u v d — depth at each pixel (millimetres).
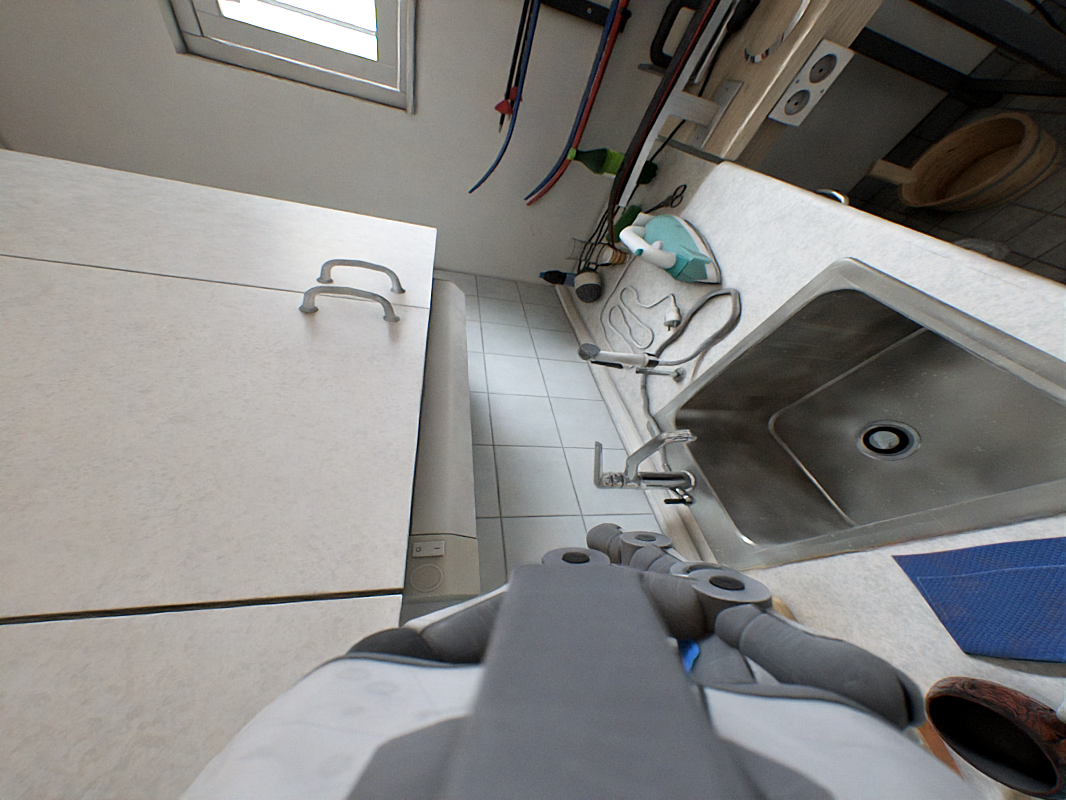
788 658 58
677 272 686
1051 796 257
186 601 209
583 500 712
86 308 359
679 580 80
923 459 558
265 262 498
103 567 211
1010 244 924
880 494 606
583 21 805
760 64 628
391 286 529
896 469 589
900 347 598
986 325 345
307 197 1071
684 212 787
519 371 978
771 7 616
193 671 188
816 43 561
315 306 444
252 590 220
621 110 955
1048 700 295
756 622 66
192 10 773
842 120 1022
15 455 245
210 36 810
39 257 399
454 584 298
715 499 635
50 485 237
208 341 364
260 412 316
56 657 181
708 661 66
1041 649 296
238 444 288
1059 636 290
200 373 332
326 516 262
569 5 774
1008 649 312
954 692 307
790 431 762
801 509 650
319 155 981
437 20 784
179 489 253
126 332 348
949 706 333
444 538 321
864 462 632
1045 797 260
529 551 609
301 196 1067
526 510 666
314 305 437
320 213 667
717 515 628
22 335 318
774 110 637
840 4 526
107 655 185
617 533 142
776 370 653
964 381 524
